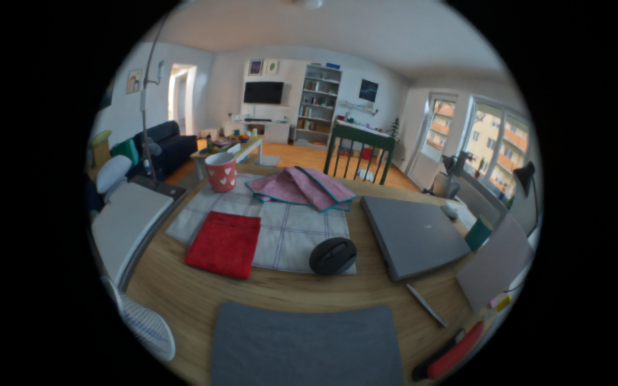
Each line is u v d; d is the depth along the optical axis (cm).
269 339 9.8
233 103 289.2
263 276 17.4
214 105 284.6
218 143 131.1
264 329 10.8
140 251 12.3
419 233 26.3
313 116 315.4
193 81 193.1
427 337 8.6
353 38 149.9
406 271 18.1
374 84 266.3
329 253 20.8
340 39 164.7
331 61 242.3
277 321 12.1
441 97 168.9
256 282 16.3
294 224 27.0
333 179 42.9
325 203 33.1
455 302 12.4
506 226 7.8
